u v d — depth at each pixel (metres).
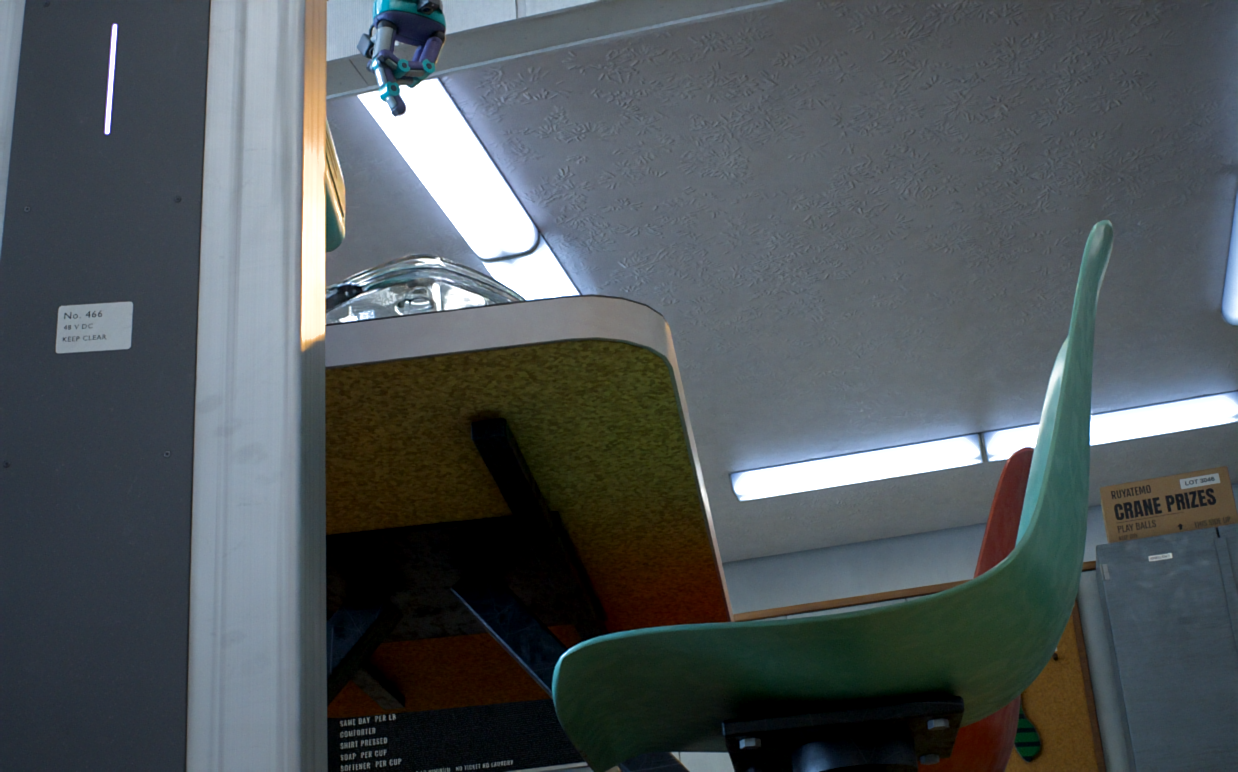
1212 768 4.919
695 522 1.729
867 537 9.391
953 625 1.219
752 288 6.523
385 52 1.595
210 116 1.096
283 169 1.080
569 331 1.322
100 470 0.995
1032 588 1.240
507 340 1.324
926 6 4.942
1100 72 5.322
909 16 4.982
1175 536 5.199
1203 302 6.933
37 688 0.942
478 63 4.329
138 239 1.056
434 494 1.602
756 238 6.161
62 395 1.013
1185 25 5.114
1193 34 5.161
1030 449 1.919
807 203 5.955
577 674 1.263
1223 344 7.340
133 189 1.071
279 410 1.014
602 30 4.243
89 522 0.982
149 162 1.079
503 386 1.389
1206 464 8.735
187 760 0.930
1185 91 5.455
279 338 1.033
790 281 6.493
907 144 5.641
